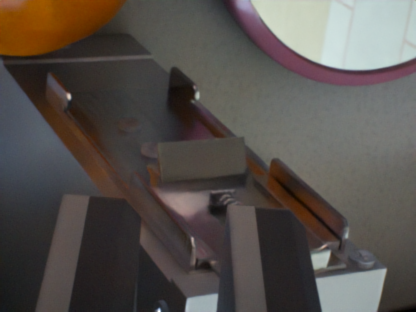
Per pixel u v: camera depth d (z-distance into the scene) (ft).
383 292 1.266
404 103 1.156
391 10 1.053
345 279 0.638
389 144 1.172
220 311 0.414
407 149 1.186
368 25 1.048
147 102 0.836
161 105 0.834
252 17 0.982
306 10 1.009
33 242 0.839
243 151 0.724
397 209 1.218
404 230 1.238
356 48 1.054
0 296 0.938
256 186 0.721
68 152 0.749
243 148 0.724
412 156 1.194
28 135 0.829
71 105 0.786
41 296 0.341
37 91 0.836
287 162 1.120
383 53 1.071
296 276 0.365
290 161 1.122
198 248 0.629
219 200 0.684
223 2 0.991
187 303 0.593
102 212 0.395
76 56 0.907
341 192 1.171
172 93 0.859
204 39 1.014
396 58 1.081
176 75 0.855
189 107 0.838
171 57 1.007
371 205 1.198
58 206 0.778
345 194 1.175
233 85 1.050
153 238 0.653
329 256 0.632
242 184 0.721
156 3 0.976
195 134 0.793
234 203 0.676
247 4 0.973
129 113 0.812
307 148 1.124
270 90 1.072
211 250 0.629
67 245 0.371
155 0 0.975
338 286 0.638
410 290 1.285
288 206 0.693
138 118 0.806
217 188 0.711
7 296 0.918
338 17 1.029
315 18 1.018
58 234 0.378
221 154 0.716
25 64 0.885
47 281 0.349
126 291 0.355
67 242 0.373
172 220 0.633
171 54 1.006
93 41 0.946
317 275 0.631
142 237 0.652
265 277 0.362
